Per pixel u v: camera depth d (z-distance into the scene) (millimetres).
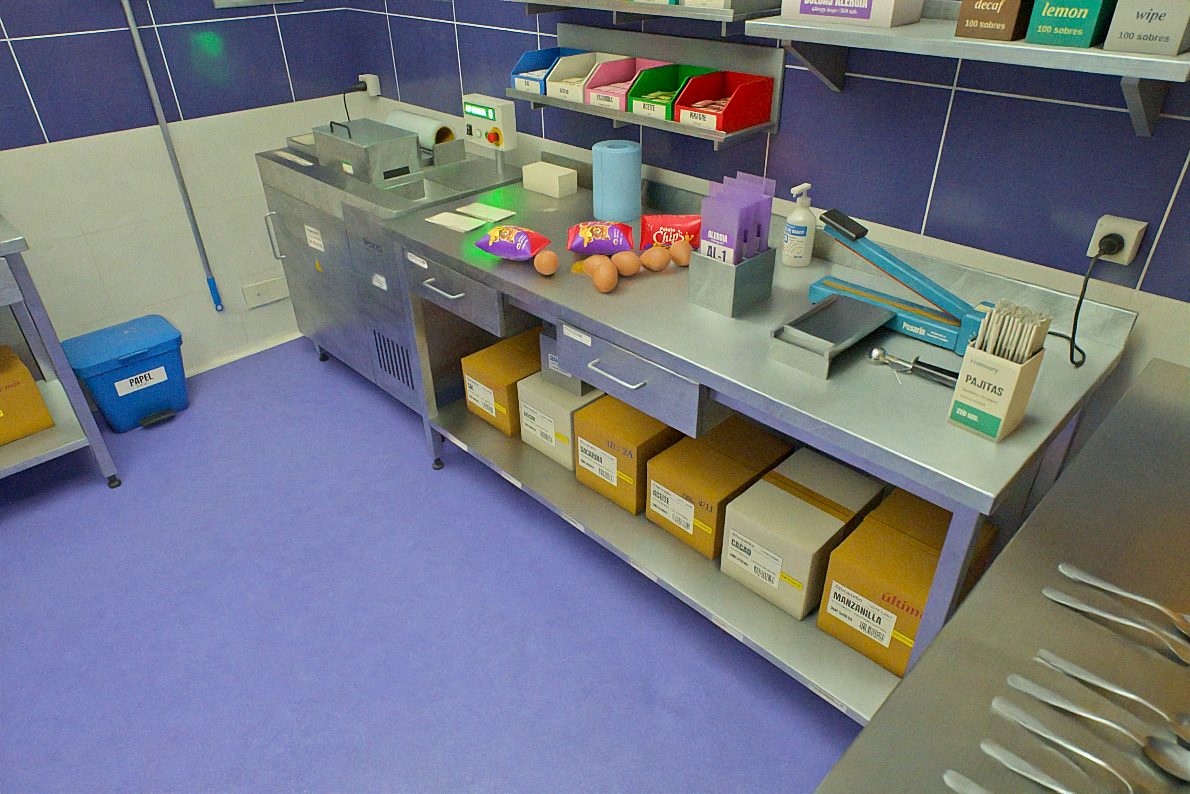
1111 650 916
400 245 2240
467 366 2496
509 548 2354
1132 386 1418
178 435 2889
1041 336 1217
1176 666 896
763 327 1635
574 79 2184
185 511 2519
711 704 1883
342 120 3350
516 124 2690
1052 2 1245
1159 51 1174
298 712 1878
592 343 1717
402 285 2326
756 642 1770
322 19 3134
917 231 1808
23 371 2435
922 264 1763
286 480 2651
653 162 2308
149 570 2293
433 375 2640
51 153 2659
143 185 2896
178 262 3087
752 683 1933
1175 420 1322
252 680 1958
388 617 2129
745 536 1838
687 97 1907
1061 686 875
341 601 2180
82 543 2395
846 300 1628
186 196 2948
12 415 2456
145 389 2882
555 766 1751
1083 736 822
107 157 2781
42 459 2433
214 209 3109
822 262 1932
